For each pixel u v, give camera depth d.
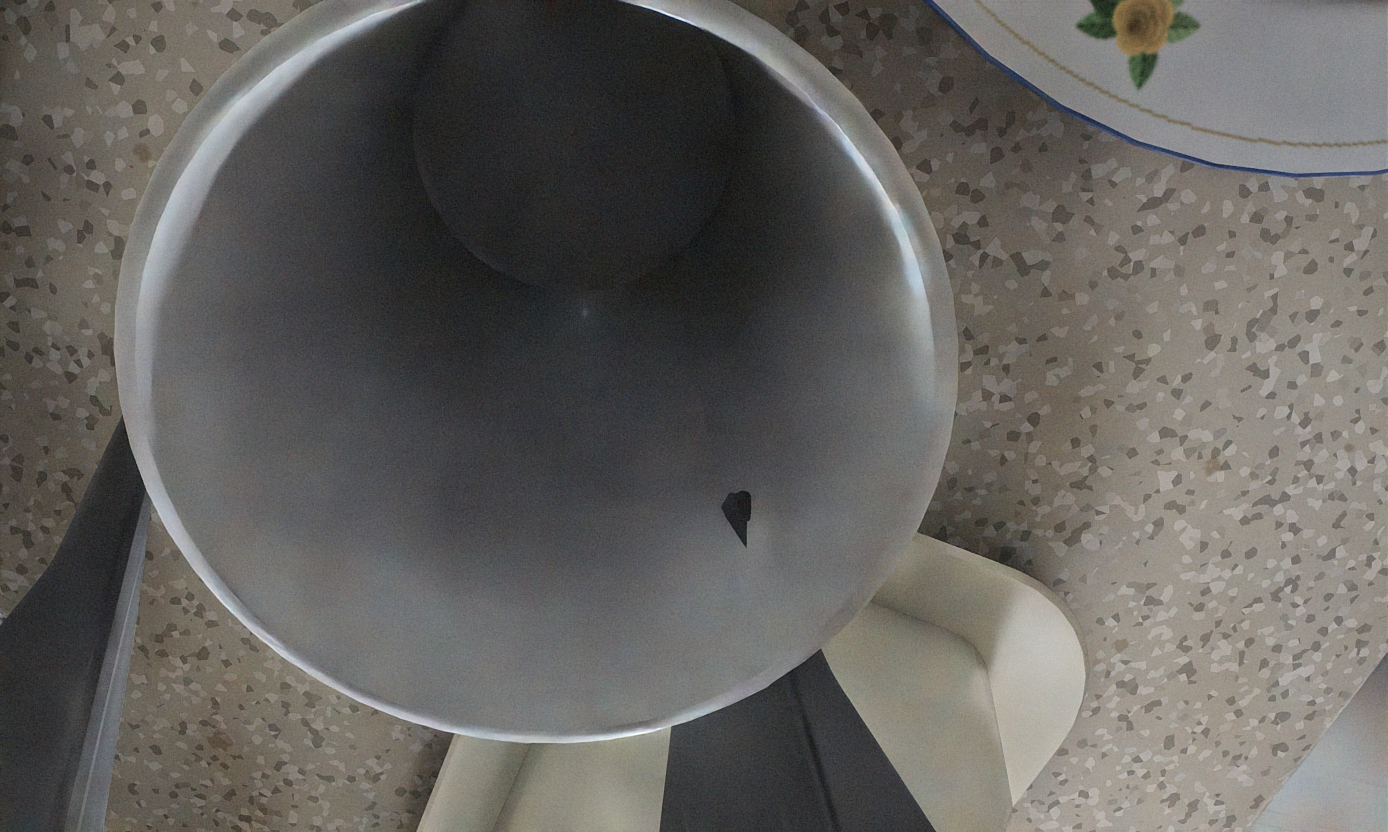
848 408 0.139
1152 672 0.265
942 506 0.243
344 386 0.165
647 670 0.145
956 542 0.248
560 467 0.177
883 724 0.221
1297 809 0.377
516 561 0.162
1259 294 0.211
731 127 0.196
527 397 0.189
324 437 0.157
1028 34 0.175
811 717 0.135
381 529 0.157
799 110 0.126
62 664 0.111
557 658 0.150
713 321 0.186
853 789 0.131
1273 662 0.261
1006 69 0.178
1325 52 0.172
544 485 0.174
